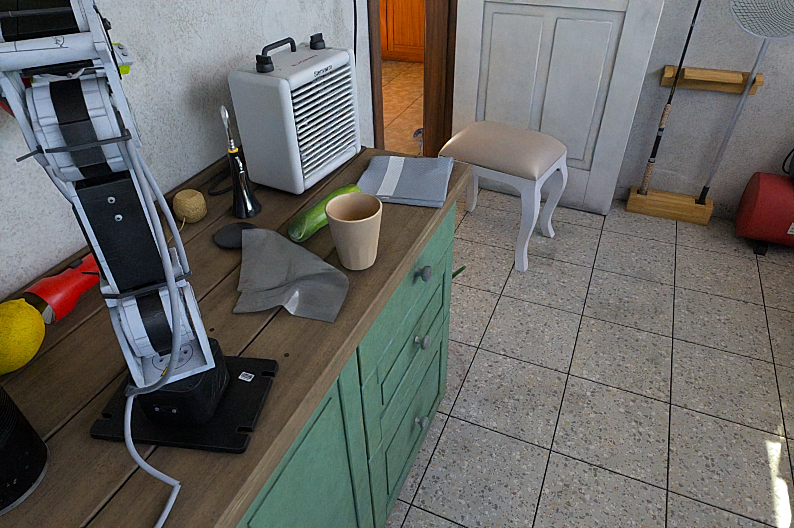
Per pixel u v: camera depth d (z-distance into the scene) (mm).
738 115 2066
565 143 2309
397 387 1071
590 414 1559
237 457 559
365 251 783
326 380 659
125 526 504
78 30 388
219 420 586
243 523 613
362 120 1659
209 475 544
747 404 1571
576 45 2070
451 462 1447
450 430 1529
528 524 1307
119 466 555
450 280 1266
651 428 1515
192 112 999
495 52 2235
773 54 1964
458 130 2518
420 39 4160
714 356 1724
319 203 895
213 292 779
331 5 1349
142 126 902
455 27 2300
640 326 1844
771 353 1728
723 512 1317
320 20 1319
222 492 528
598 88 2123
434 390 1401
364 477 992
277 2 1151
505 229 2351
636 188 2436
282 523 705
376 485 1082
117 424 585
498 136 1985
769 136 2120
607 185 2319
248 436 569
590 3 1964
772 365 1687
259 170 993
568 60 2114
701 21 1997
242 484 535
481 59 2286
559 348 1772
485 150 1951
